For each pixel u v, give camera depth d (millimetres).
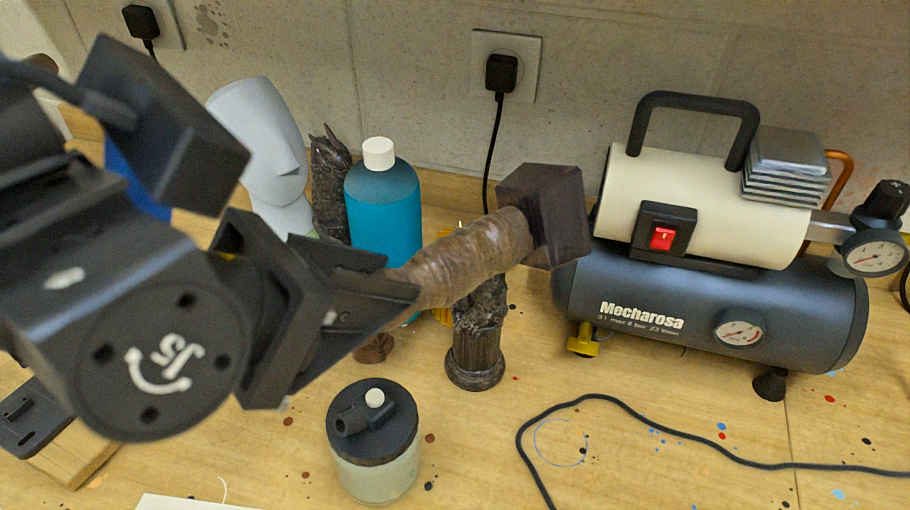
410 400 534
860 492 569
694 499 562
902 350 690
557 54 688
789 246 520
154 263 191
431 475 578
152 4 791
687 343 623
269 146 716
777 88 645
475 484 571
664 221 525
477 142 801
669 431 607
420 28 714
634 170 542
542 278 773
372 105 809
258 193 746
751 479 577
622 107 709
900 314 730
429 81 759
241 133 700
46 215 205
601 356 682
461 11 686
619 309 611
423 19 706
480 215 866
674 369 669
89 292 181
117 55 251
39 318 174
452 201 866
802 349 578
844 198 707
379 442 505
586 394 638
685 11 619
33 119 210
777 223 516
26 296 187
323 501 560
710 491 568
